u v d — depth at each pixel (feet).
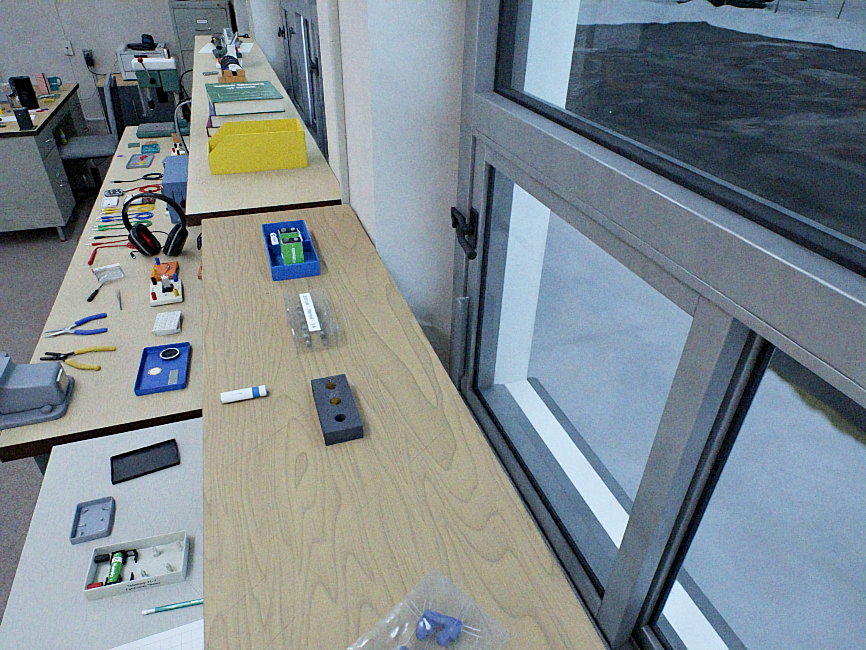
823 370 1.120
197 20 15.250
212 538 1.430
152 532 3.025
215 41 8.189
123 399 3.902
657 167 1.603
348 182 3.311
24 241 12.559
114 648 2.520
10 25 15.723
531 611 1.289
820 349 1.117
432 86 2.555
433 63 2.504
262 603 1.291
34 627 2.593
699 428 1.546
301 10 6.829
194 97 5.562
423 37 2.434
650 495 1.758
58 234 12.897
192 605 2.686
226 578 1.341
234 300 2.393
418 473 1.622
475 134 2.538
